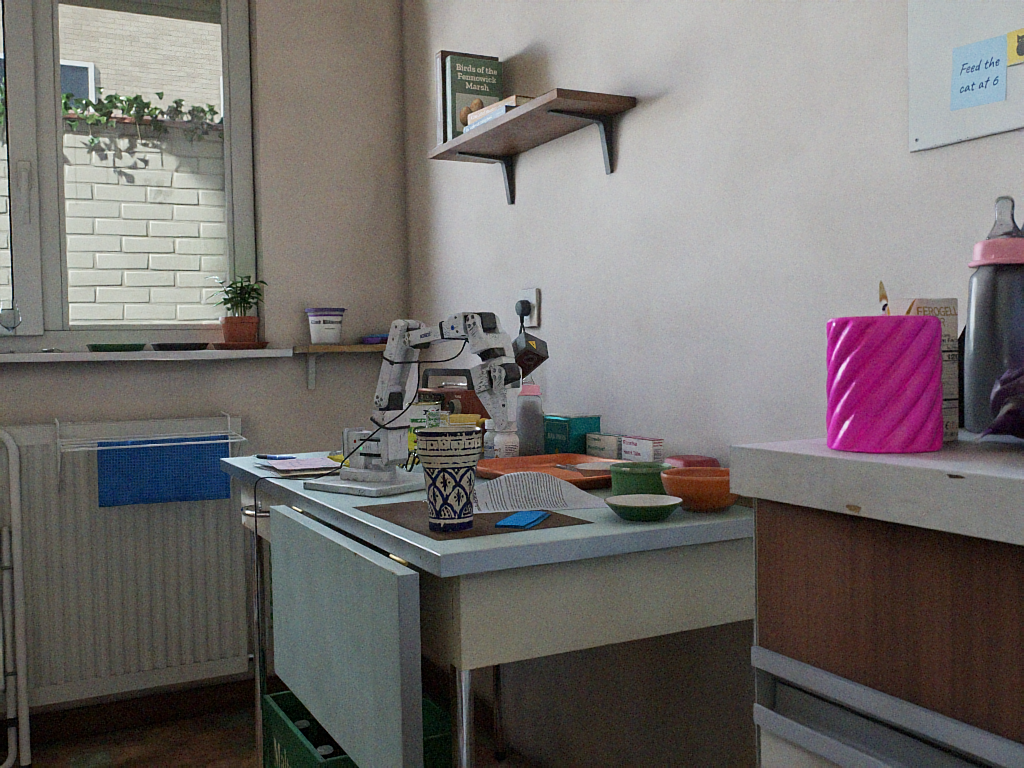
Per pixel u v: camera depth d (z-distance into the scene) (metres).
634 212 1.862
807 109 1.459
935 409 0.647
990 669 0.555
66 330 2.561
